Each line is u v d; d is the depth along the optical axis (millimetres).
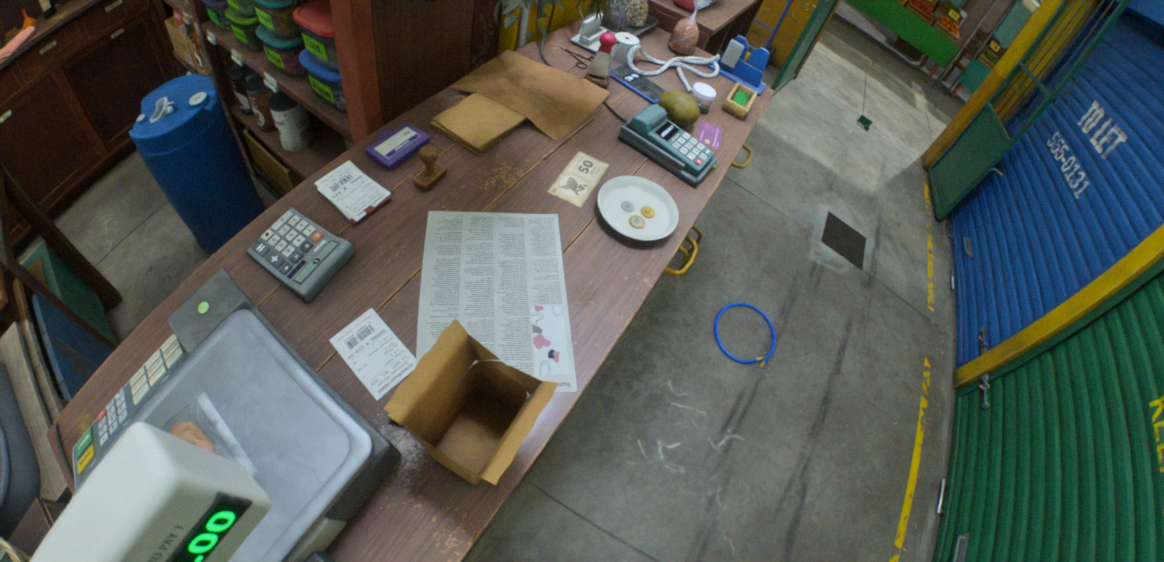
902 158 3182
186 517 109
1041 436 1170
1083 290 1230
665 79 1065
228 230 1363
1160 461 562
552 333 607
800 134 2869
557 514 1251
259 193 1633
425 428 407
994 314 1883
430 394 388
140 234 1346
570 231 716
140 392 341
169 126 939
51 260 755
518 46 1018
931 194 2993
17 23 695
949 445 1681
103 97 1233
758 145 2634
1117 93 1305
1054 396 1205
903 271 2318
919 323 2103
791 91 3248
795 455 1525
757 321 1852
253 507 156
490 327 590
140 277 1253
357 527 404
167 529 100
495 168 759
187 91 1061
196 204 1178
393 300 578
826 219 2381
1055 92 1677
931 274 2385
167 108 987
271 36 864
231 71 1197
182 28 1325
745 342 1777
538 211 725
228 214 1319
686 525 1305
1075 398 1086
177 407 317
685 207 809
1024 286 1727
